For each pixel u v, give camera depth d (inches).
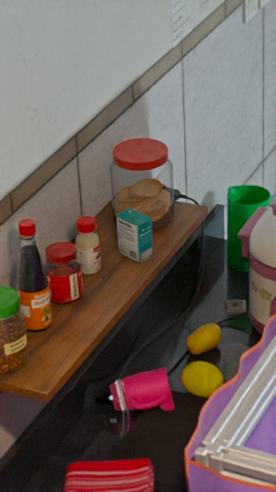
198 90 124.07
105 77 106.10
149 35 112.10
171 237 105.33
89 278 100.76
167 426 110.24
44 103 97.85
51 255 96.23
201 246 130.02
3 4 90.13
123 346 117.31
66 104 100.98
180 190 124.65
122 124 110.58
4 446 102.23
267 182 146.94
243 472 57.34
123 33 107.55
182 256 126.00
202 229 119.66
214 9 123.92
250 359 64.17
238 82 133.12
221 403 61.95
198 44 122.06
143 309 119.84
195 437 58.86
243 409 59.99
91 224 99.33
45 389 89.25
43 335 94.63
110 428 110.62
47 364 91.64
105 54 105.34
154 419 111.10
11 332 90.75
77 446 108.84
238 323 122.74
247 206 126.57
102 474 104.72
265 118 142.41
